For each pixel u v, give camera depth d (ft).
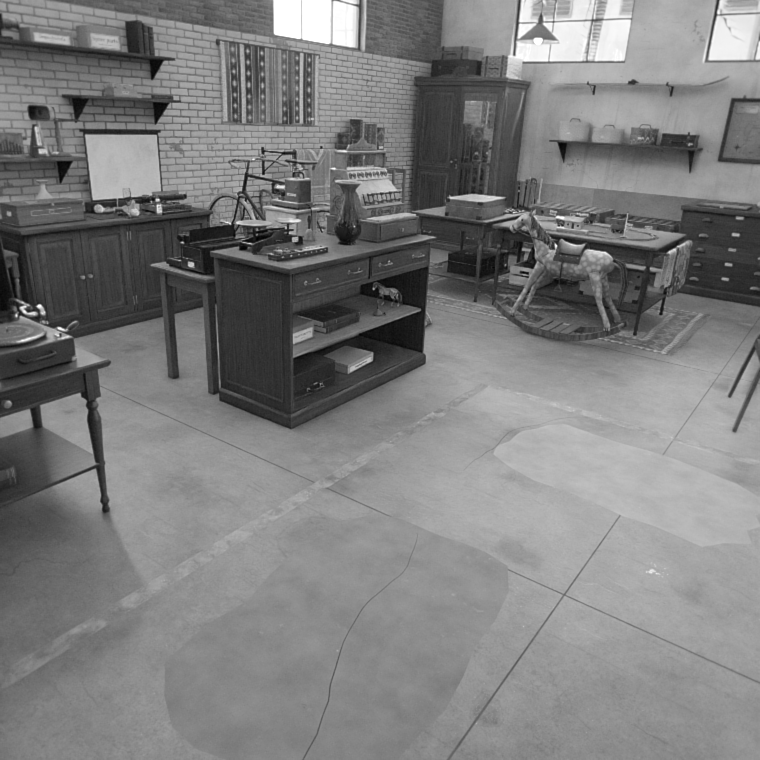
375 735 5.902
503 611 7.470
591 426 12.164
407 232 13.586
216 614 7.230
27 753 5.597
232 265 11.310
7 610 7.150
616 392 13.774
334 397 12.353
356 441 11.201
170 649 6.736
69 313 15.259
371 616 7.301
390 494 9.678
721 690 6.549
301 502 9.372
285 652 6.762
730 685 6.614
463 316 18.596
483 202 19.039
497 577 8.019
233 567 7.983
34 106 14.833
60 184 16.098
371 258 12.262
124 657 6.613
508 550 8.537
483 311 19.114
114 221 15.496
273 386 11.547
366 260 12.150
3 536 8.354
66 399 12.273
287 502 9.357
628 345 16.760
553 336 16.948
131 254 16.174
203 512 9.040
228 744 5.755
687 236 21.836
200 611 7.262
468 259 20.323
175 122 18.255
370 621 7.228
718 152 22.655
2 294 8.766
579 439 11.635
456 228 19.725
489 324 17.975
